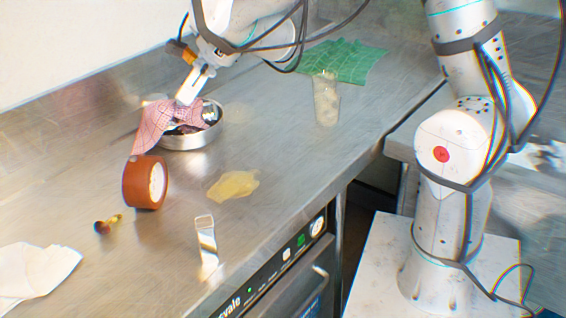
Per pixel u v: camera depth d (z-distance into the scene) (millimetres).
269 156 1189
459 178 771
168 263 913
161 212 1033
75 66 1215
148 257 928
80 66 1226
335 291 1470
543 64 1507
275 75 1560
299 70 1576
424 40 1713
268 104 1404
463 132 736
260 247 927
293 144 1228
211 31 890
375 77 1522
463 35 768
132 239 970
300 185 1091
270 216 1010
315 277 1262
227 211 1028
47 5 1112
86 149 1222
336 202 1274
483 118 761
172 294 853
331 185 1085
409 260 981
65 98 1198
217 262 911
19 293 837
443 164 783
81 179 1140
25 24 1087
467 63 780
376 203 2260
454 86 834
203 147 1232
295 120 1325
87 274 899
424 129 784
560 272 1120
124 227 999
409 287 986
